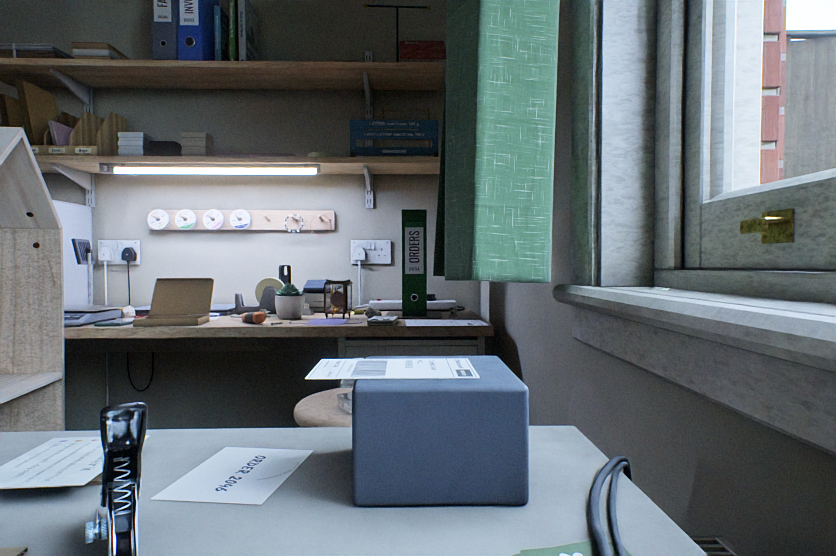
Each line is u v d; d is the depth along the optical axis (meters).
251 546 0.315
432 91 2.127
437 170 2.033
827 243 0.518
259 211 2.107
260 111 2.118
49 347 1.416
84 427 2.130
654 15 0.823
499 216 0.802
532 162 0.812
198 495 0.383
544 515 0.351
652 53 0.824
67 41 2.102
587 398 0.893
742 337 0.412
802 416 0.391
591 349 0.872
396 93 2.125
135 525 0.299
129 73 1.933
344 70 1.894
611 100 0.825
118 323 1.504
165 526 0.340
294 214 2.077
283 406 2.141
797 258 0.556
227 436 0.513
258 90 2.116
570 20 0.982
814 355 0.341
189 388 2.134
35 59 1.856
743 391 0.457
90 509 0.365
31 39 2.100
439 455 0.361
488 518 0.347
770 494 0.451
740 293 0.620
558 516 0.350
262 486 0.397
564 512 0.356
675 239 0.772
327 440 0.499
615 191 0.827
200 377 2.134
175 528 0.337
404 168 1.987
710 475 0.538
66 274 1.927
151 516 0.353
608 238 0.829
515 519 0.346
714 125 0.728
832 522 0.388
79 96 2.037
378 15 2.118
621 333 0.708
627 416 0.734
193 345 2.056
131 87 2.086
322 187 2.127
